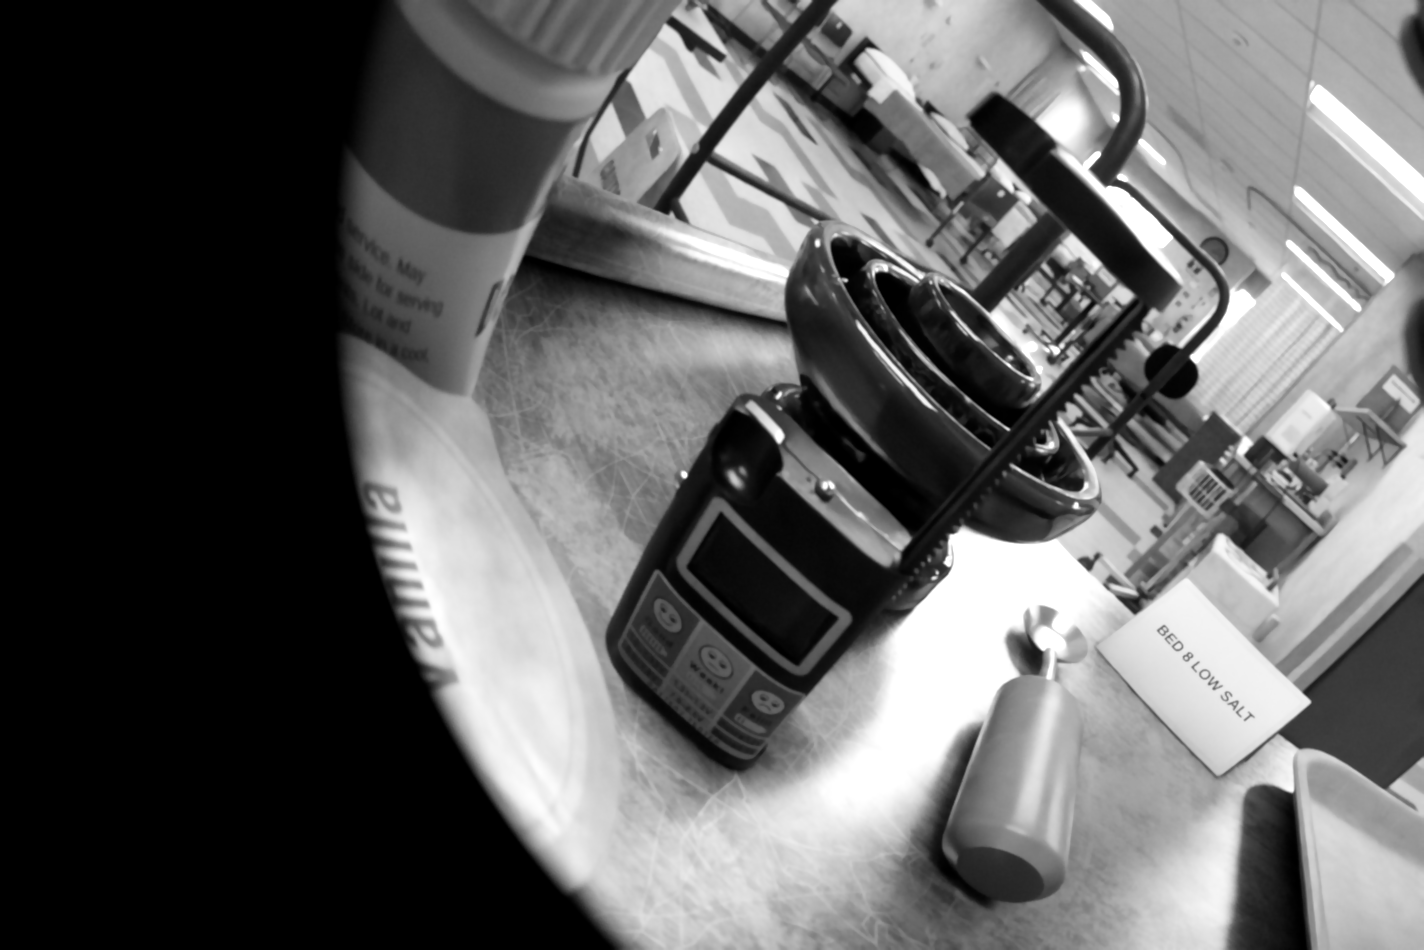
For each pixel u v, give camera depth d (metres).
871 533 0.121
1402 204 5.409
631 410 0.175
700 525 0.103
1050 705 0.210
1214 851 0.243
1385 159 5.027
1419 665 2.643
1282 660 2.417
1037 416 0.126
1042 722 0.198
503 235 0.061
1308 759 0.362
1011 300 8.424
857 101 7.696
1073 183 0.118
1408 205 5.330
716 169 3.031
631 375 0.187
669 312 0.240
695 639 0.102
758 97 4.824
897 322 0.220
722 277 0.270
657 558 0.102
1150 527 5.064
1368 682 2.630
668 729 0.098
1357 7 3.602
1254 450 3.718
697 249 0.247
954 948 0.108
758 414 0.114
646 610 0.099
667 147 1.201
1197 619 0.367
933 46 8.202
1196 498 3.297
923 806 0.154
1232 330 8.386
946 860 0.139
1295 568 3.551
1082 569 0.443
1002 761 0.169
